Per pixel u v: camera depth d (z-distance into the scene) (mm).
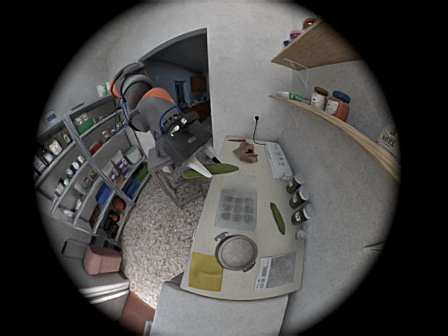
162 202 1354
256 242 309
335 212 131
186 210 1283
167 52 717
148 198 1385
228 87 600
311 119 310
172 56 965
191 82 2751
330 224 135
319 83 133
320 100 126
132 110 166
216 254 265
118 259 353
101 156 697
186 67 2024
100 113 459
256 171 602
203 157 2110
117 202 878
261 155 719
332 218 136
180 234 1019
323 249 106
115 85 117
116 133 779
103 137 669
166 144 219
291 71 301
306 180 391
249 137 922
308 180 372
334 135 163
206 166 292
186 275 201
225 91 634
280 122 705
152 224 1065
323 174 251
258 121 773
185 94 3012
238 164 653
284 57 162
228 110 766
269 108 647
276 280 136
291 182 429
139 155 1360
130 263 474
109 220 752
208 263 254
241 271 218
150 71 964
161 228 1045
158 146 705
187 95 3045
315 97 138
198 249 301
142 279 356
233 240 284
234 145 821
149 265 577
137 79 143
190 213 1252
